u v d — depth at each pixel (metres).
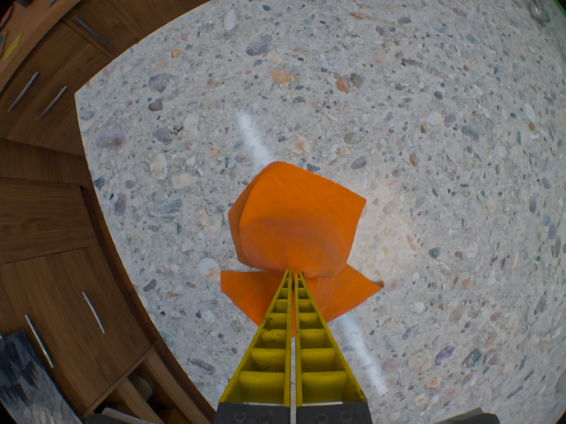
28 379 0.323
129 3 0.434
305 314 0.125
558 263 0.275
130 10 0.459
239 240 0.282
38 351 0.435
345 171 0.287
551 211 0.275
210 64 0.291
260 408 0.066
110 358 0.720
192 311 0.297
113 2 0.397
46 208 0.729
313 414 0.064
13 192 0.564
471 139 0.280
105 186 0.299
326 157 0.288
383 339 0.289
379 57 0.283
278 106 0.289
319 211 0.272
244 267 0.294
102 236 1.089
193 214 0.295
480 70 0.276
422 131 0.283
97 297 0.831
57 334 0.547
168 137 0.294
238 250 0.281
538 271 0.278
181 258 0.296
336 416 0.062
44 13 0.271
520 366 0.280
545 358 0.277
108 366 0.686
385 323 0.289
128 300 1.064
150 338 1.065
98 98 0.298
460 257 0.284
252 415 0.063
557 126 0.270
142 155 0.296
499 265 0.281
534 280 0.278
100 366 0.650
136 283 0.300
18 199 0.585
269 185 0.271
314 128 0.288
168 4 0.517
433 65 0.280
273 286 0.291
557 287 0.275
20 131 0.525
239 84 0.290
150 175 0.296
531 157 0.275
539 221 0.276
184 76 0.292
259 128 0.290
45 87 0.478
